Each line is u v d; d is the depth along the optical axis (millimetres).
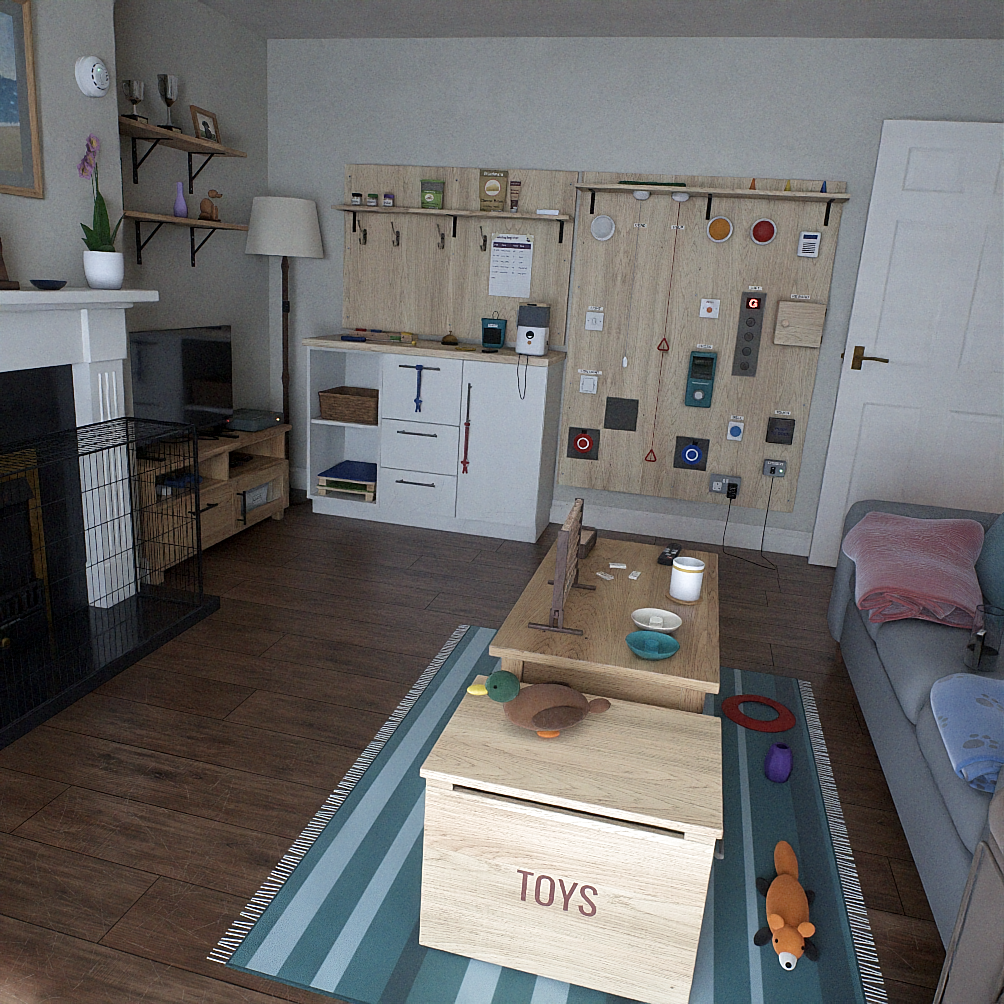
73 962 1458
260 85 4089
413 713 2361
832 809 2041
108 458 2741
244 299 4205
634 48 3687
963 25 3201
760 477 3972
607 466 4149
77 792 1924
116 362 2719
